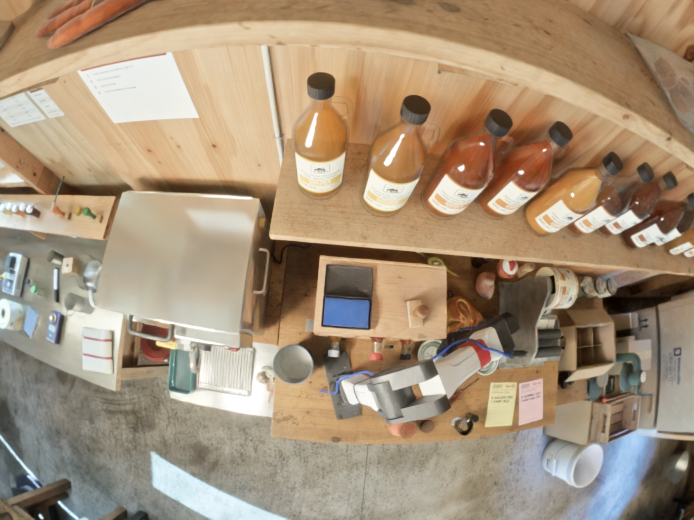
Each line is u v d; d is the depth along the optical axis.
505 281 0.967
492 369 0.854
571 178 0.389
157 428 1.463
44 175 0.778
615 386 1.274
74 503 1.125
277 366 0.792
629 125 0.166
